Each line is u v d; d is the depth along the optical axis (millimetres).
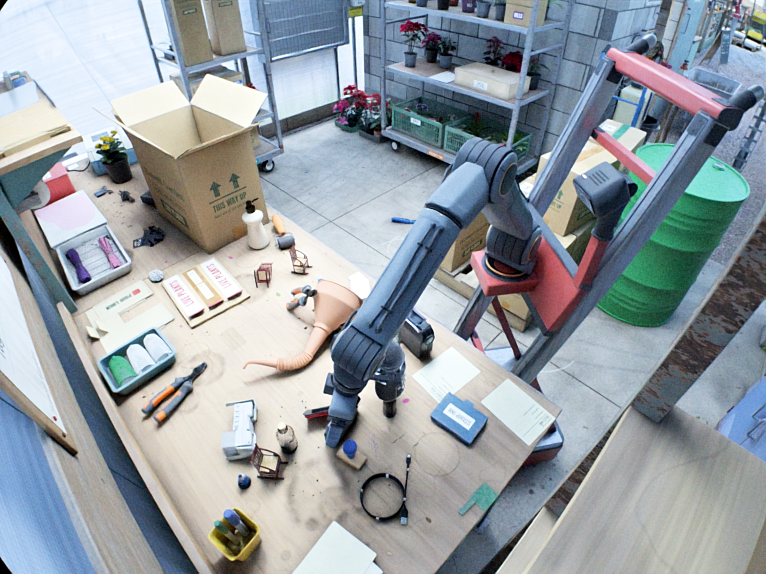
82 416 783
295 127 4316
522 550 582
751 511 321
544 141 3444
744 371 2101
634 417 399
